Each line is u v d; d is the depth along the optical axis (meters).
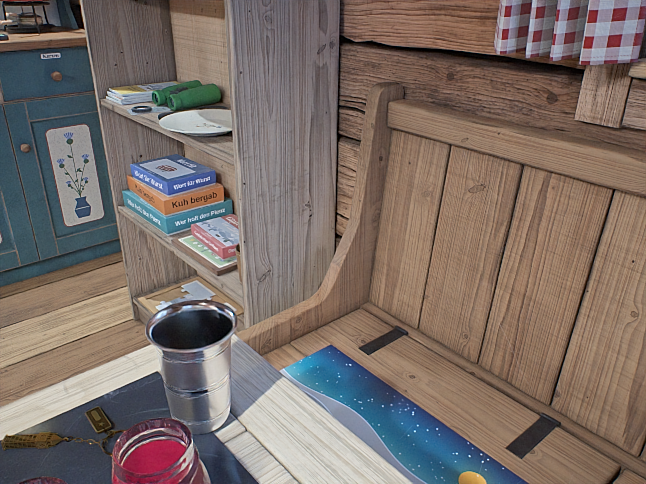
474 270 1.004
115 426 0.486
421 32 1.025
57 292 2.140
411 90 1.080
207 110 1.406
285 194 1.227
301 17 1.098
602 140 0.832
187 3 1.592
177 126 1.304
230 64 1.044
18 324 1.945
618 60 0.701
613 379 0.846
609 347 0.843
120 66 1.640
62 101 2.048
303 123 1.192
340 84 1.228
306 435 0.482
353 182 1.286
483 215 0.970
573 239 0.856
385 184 1.132
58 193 2.151
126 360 0.572
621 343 0.828
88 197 2.233
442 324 1.083
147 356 0.579
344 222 1.351
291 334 1.106
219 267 1.387
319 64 1.166
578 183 0.835
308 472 0.447
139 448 0.382
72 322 1.959
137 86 1.653
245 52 1.043
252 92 1.082
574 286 0.867
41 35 2.039
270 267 1.272
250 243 1.209
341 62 1.206
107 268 2.315
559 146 0.824
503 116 0.948
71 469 0.444
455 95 1.008
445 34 0.988
